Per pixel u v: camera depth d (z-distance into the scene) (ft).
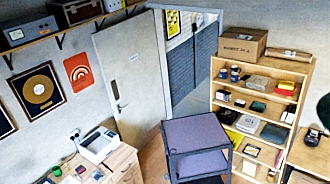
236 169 10.876
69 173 8.994
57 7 7.128
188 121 9.120
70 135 9.387
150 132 13.083
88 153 9.019
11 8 6.819
